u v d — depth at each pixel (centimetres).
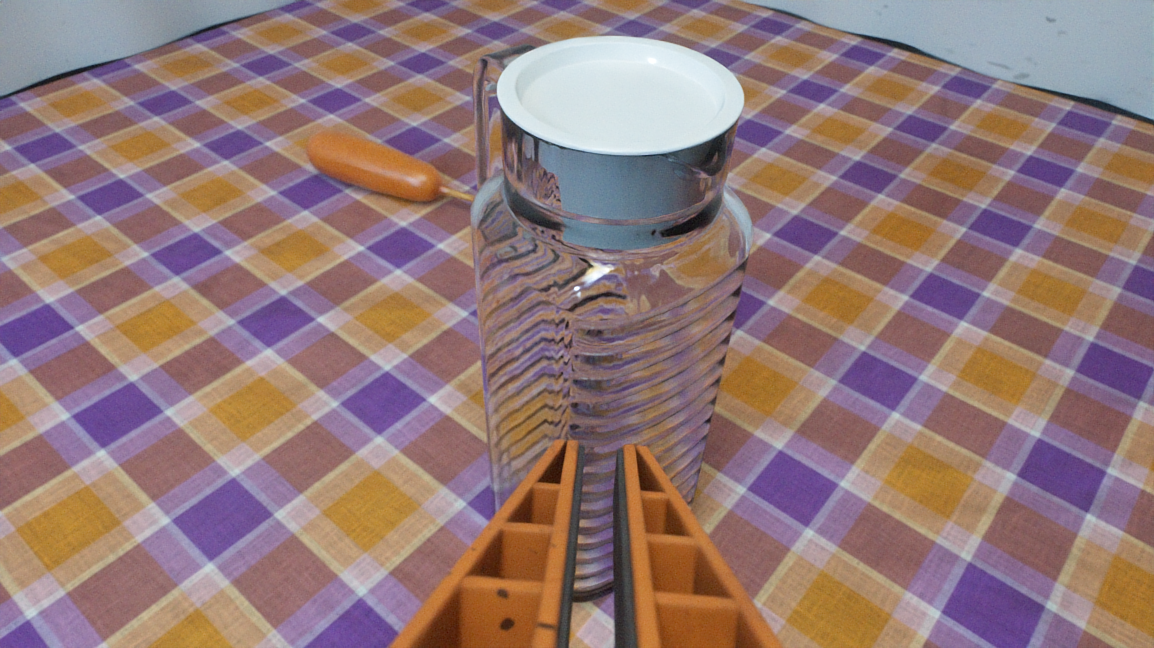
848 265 59.7
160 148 69.8
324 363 51.4
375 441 46.9
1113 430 48.5
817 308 56.1
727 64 83.9
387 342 52.9
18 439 46.6
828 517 43.6
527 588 8.2
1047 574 41.4
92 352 51.8
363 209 63.8
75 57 79.7
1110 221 64.3
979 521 43.7
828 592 40.4
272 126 72.9
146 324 53.7
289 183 66.3
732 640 8.1
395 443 46.8
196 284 56.8
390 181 62.8
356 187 66.1
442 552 41.7
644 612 7.8
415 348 52.5
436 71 81.6
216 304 55.3
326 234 61.3
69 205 63.4
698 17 92.6
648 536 9.7
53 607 39.2
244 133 71.9
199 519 42.9
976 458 46.8
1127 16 74.2
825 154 71.1
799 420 48.6
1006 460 46.7
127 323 53.8
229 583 40.2
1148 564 42.0
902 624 39.3
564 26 90.2
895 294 57.4
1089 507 44.5
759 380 51.0
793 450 46.9
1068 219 64.4
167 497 43.8
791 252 60.7
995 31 80.3
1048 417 49.2
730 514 43.7
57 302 55.2
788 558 41.8
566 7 94.1
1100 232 63.2
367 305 55.5
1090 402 50.1
